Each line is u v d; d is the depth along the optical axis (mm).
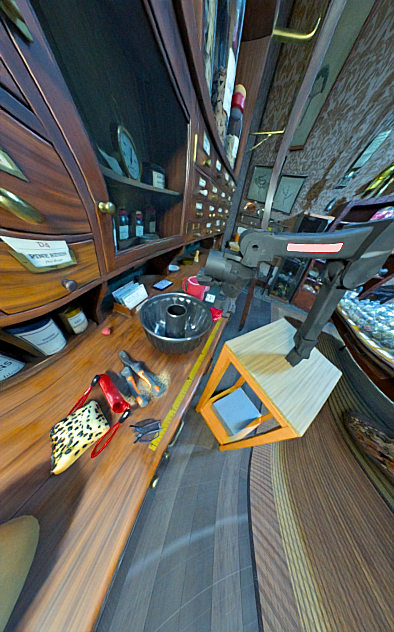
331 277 311
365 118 1613
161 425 306
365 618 701
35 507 210
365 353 891
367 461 1012
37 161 190
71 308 381
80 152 216
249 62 774
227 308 415
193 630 600
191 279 655
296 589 673
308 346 425
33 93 189
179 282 815
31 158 187
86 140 220
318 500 819
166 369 424
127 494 214
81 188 223
